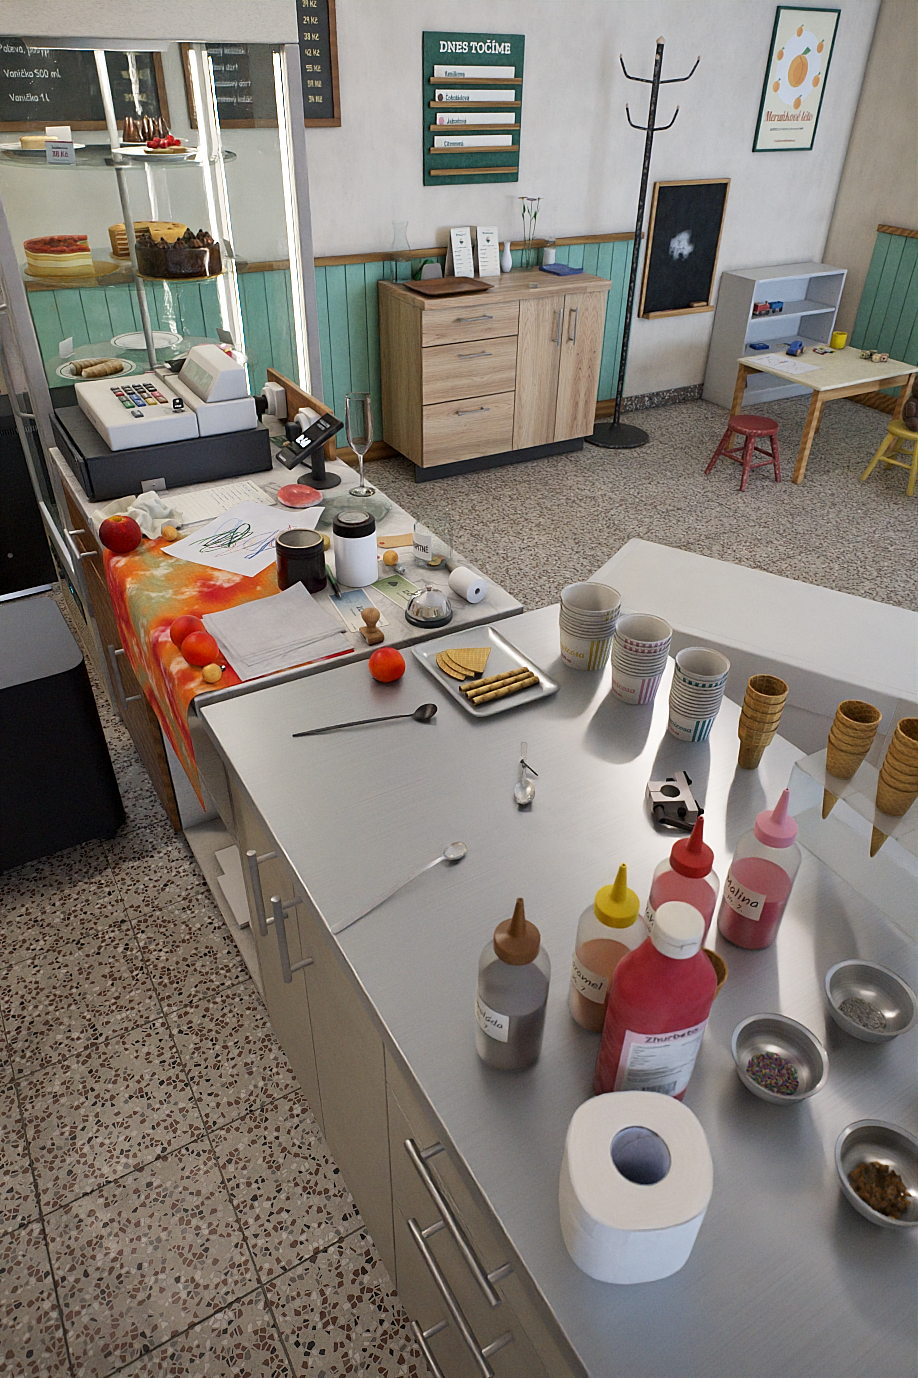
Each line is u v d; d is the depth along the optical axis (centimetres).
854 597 195.4
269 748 127.6
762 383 553.1
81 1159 168.9
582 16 401.2
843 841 114.8
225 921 215.6
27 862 222.6
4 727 201.8
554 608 161.5
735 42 445.9
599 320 434.0
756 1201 78.4
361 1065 118.2
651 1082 80.2
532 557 374.8
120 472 193.8
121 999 197.4
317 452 201.5
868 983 95.1
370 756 126.6
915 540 395.8
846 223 528.6
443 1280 95.4
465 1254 82.3
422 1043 90.2
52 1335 145.8
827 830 116.4
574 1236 72.5
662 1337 69.9
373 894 106.0
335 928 101.4
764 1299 72.2
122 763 262.1
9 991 198.4
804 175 509.5
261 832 133.2
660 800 117.2
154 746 210.3
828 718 175.4
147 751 227.1
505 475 447.0
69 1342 145.1
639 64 426.1
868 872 110.5
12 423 306.1
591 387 451.9
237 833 155.2
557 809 118.5
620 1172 78.5
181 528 185.3
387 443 451.3
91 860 230.7
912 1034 92.2
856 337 542.0
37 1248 156.3
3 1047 187.4
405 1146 90.4
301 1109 177.7
